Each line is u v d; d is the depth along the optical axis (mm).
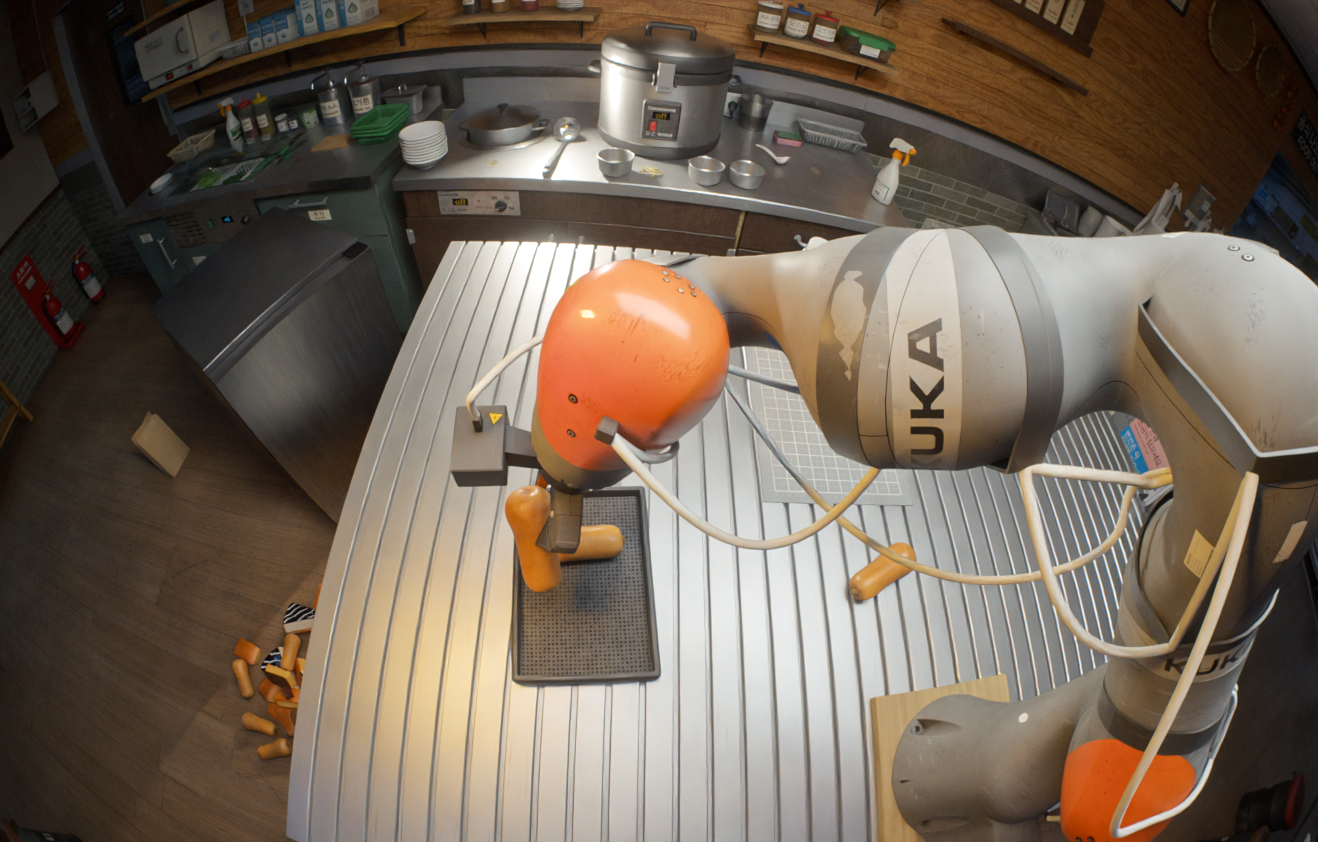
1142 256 184
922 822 523
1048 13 1063
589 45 1492
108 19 787
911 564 354
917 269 207
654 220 1413
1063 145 1536
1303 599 1550
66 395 1570
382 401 870
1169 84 1065
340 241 1097
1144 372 186
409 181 1261
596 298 273
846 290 223
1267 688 1197
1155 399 178
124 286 2105
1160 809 179
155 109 1363
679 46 1135
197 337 876
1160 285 168
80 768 679
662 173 1349
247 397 935
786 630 713
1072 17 1032
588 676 618
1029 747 402
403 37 1384
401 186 1273
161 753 890
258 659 1194
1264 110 815
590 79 1595
